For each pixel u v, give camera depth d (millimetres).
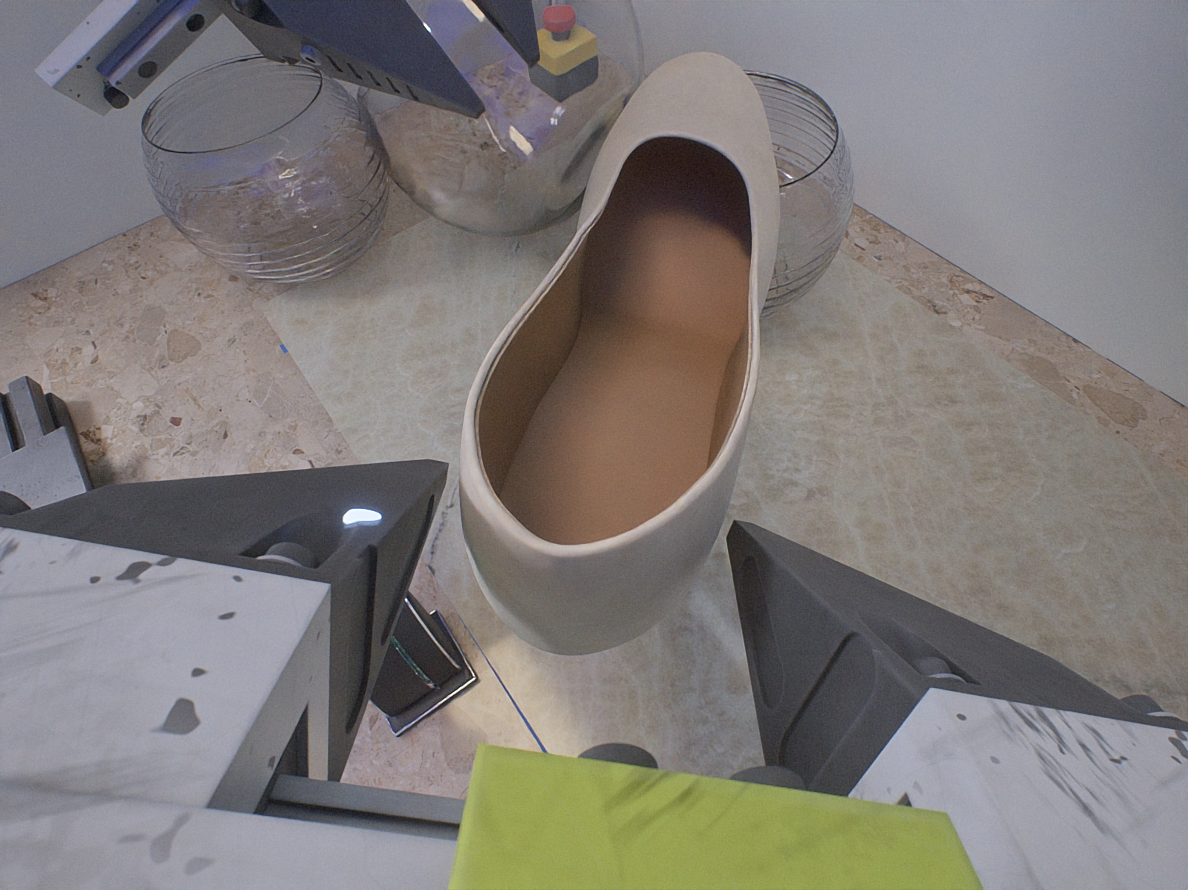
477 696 396
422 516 100
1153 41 367
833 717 78
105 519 61
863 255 571
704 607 412
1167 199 405
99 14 170
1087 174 433
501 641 410
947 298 538
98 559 51
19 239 613
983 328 519
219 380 548
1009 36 425
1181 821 54
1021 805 51
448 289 582
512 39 190
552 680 395
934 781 58
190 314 594
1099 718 63
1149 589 398
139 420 531
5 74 531
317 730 60
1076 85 410
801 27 547
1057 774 55
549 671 398
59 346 584
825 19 525
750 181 215
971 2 432
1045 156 448
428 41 181
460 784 371
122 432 526
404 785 373
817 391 494
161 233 660
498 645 409
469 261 600
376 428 506
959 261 551
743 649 397
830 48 536
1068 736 60
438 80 186
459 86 188
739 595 115
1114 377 485
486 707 392
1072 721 62
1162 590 397
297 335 566
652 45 712
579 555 90
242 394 538
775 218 226
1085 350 500
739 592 115
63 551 51
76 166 602
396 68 182
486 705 393
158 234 659
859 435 471
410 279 593
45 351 582
